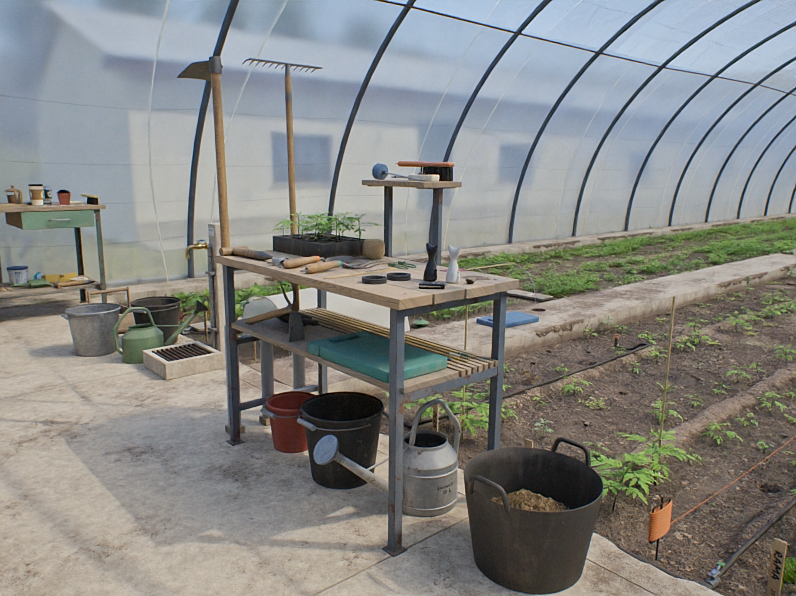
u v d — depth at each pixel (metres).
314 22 5.511
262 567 1.803
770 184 15.219
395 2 5.641
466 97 7.395
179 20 4.894
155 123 5.420
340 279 1.974
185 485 2.257
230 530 1.984
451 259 1.925
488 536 1.709
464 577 1.770
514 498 1.826
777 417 3.270
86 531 1.969
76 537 1.937
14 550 1.869
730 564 1.933
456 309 5.098
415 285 1.889
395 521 1.855
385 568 1.805
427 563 1.830
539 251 9.275
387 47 6.188
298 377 2.855
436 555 1.868
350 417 2.443
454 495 2.119
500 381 2.078
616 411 3.289
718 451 2.878
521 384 3.737
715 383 3.540
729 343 4.579
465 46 6.688
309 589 1.712
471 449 2.824
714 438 2.917
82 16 4.517
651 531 2.008
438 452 2.074
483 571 1.775
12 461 2.423
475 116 7.721
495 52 7.017
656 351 4.143
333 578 1.759
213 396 3.123
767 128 13.100
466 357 2.060
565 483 1.932
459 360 2.044
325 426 2.173
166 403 3.025
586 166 9.928
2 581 1.731
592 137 9.537
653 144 10.765
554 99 8.356
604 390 3.590
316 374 3.469
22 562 1.814
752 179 14.374
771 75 10.766
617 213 11.087
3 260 5.147
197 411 2.932
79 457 2.462
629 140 10.235
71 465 2.397
